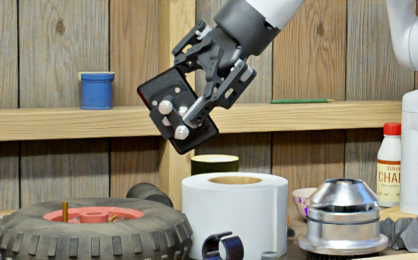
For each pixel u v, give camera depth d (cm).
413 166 189.6
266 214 160.4
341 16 213.5
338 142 215.9
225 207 158.1
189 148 142.6
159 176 199.1
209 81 137.9
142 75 196.7
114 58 194.1
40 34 187.9
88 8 191.1
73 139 192.2
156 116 139.1
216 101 135.9
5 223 148.0
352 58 215.5
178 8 191.4
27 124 181.6
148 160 198.7
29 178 189.4
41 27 187.8
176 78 139.9
